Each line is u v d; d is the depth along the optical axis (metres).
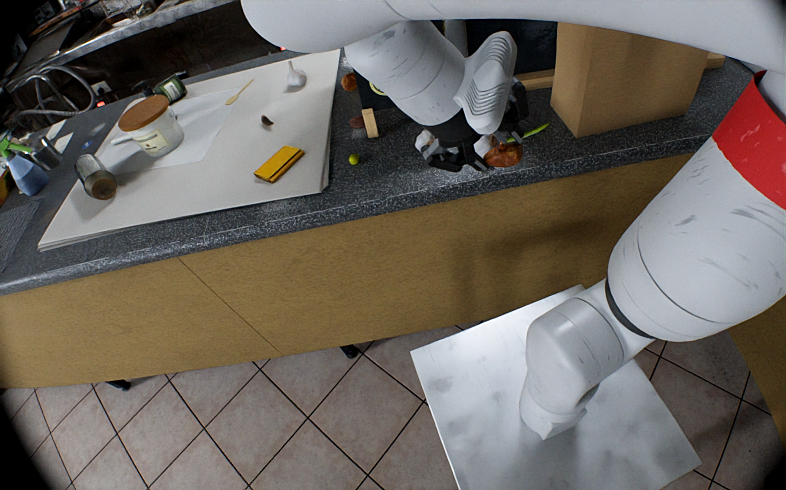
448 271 1.015
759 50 0.089
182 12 1.970
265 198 0.803
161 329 1.076
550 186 0.810
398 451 1.247
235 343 1.189
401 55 0.280
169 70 2.221
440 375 0.701
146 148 0.963
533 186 0.804
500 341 0.722
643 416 0.595
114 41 2.011
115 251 0.795
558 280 1.124
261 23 0.221
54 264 0.808
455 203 0.816
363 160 0.839
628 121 0.758
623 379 0.639
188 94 1.204
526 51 0.871
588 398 0.453
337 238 0.857
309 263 0.915
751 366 0.994
